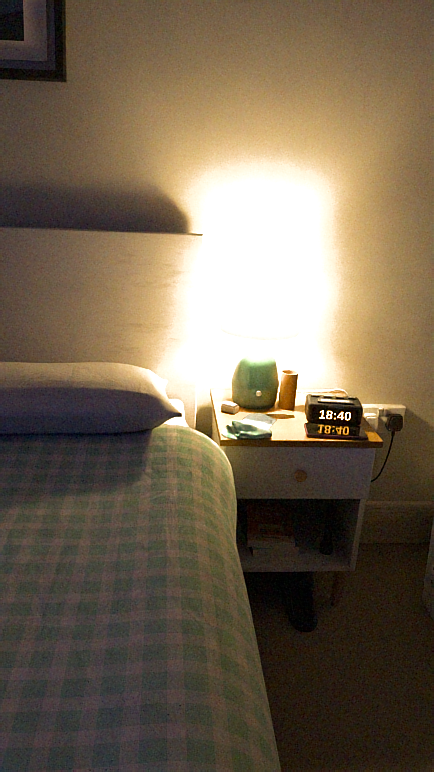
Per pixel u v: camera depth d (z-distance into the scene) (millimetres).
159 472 1140
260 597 1686
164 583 838
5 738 601
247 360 1569
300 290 1683
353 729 1278
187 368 1676
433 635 1567
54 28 1414
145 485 1102
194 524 994
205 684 678
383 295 1707
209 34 1446
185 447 1230
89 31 1423
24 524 976
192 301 1613
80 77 1456
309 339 1734
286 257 1648
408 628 1590
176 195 1570
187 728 615
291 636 1544
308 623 1557
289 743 1239
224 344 1719
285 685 1388
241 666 748
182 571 867
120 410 1235
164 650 717
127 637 740
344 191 1600
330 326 1726
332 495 1487
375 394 1810
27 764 574
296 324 1534
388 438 1864
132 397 1251
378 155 1575
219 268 1644
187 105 1498
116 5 1408
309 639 1536
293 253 1646
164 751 587
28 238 1524
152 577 851
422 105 1541
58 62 1421
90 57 1443
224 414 1549
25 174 1522
